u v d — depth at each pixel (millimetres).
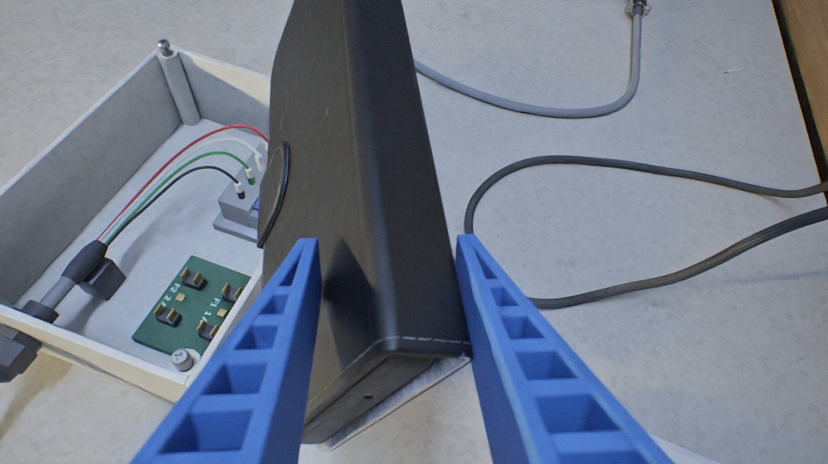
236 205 317
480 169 399
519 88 460
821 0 528
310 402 107
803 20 549
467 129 423
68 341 227
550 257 358
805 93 510
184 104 369
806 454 298
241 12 480
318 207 126
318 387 104
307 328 88
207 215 343
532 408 61
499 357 70
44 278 305
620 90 474
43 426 264
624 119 451
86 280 283
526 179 398
